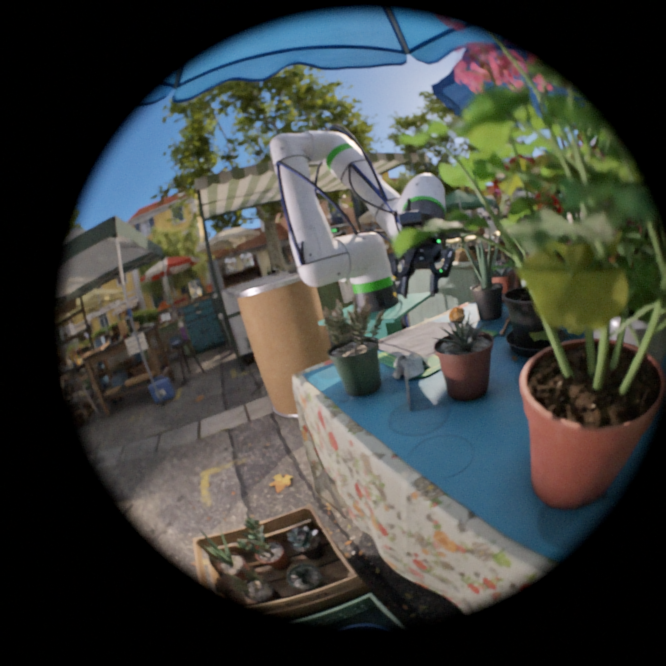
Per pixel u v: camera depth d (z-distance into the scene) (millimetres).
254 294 1672
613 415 123
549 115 94
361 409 447
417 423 377
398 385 498
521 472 231
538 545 137
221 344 4550
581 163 92
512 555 141
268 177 3415
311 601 375
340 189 5946
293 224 782
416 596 530
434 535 235
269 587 413
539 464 177
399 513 295
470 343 402
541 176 155
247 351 3162
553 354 231
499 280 782
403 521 290
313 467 742
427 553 257
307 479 1247
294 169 696
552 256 133
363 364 467
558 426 139
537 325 430
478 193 187
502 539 163
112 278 3979
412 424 377
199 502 1068
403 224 514
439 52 420
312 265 790
